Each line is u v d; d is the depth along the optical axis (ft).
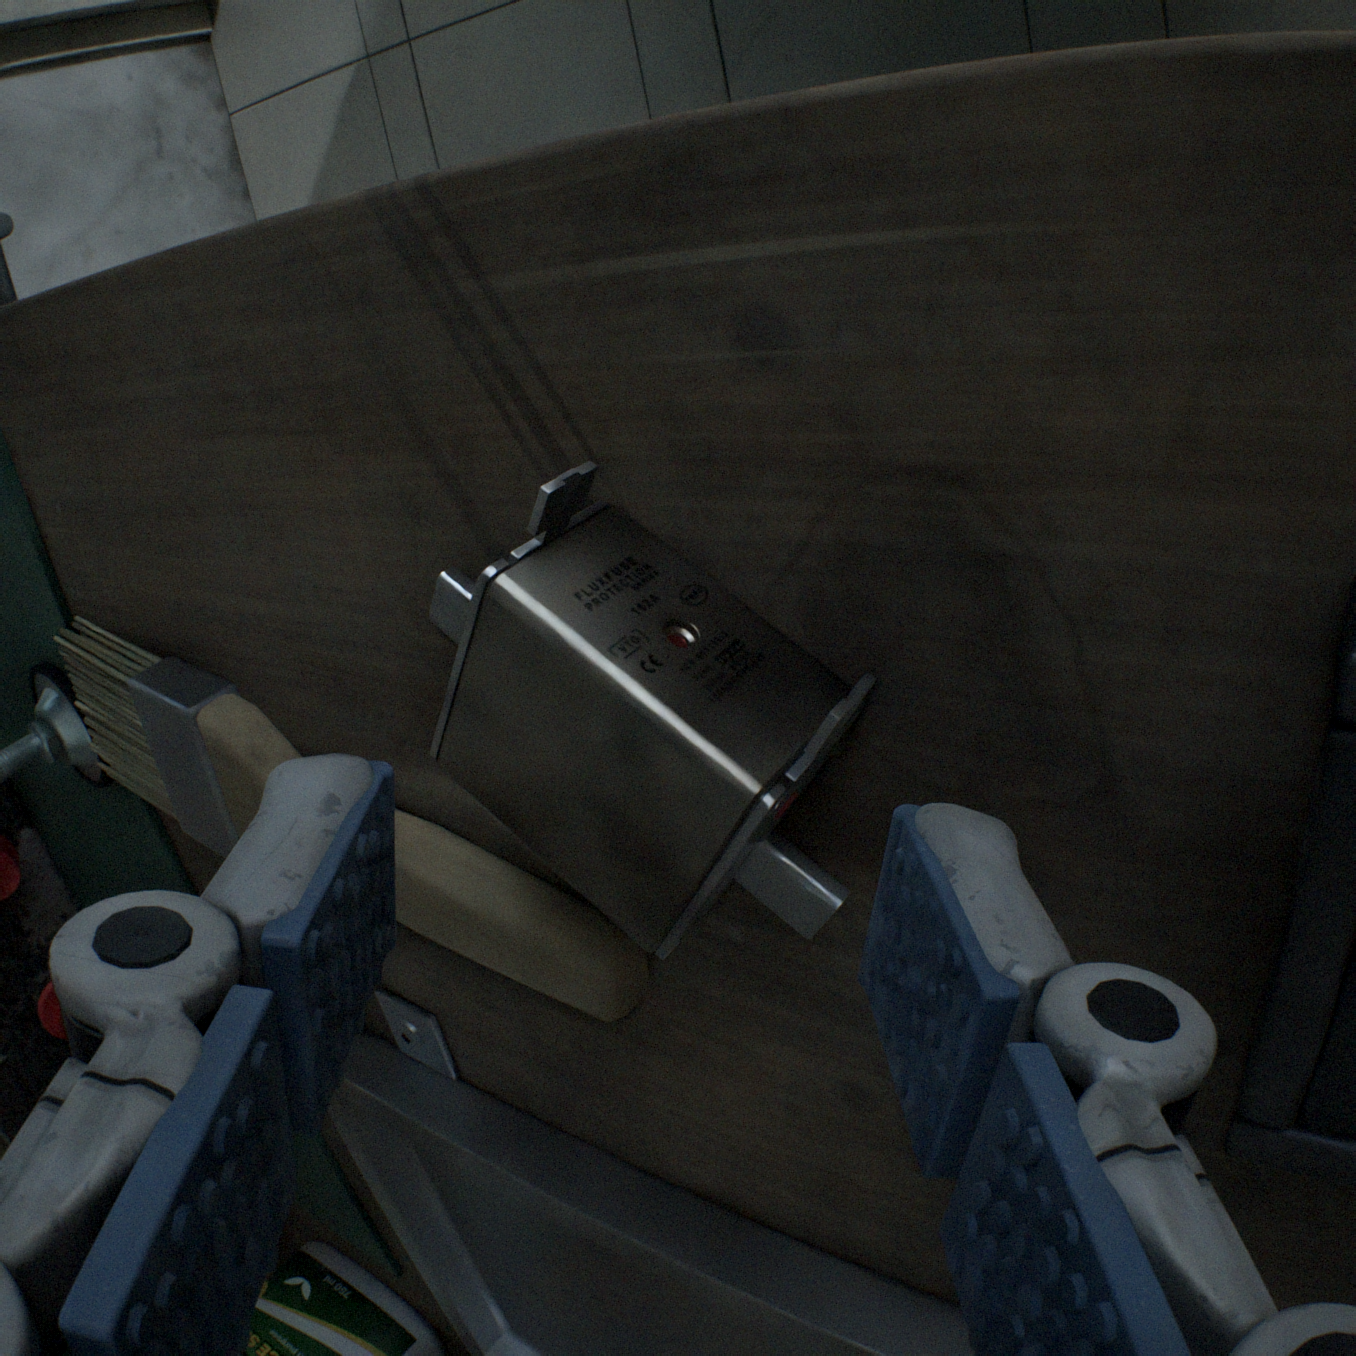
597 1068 0.838
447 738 0.557
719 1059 0.728
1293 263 0.319
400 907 0.798
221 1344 0.222
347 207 0.569
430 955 0.921
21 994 1.540
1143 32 2.481
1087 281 0.365
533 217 0.498
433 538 0.652
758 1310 0.738
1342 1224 0.467
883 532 0.465
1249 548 0.371
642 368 0.502
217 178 4.710
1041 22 2.625
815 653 0.518
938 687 0.484
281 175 4.666
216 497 0.789
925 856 0.360
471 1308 1.282
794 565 0.502
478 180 0.507
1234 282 0.334
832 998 0.626
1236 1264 0.201
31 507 1.036
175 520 0.846
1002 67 0.348
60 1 3.754
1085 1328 0.201
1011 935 0.313
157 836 1.196
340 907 0.322
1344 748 0.313
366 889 0.353
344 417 0.652
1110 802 0.455
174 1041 0.240
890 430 0.441
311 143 4.461
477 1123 0.949
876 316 0.421
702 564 0.535
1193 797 0.429
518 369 0.549
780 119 0.405
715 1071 0.739
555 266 0.504
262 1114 0.253
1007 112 0.353
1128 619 0.414
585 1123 0.901
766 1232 0.790
